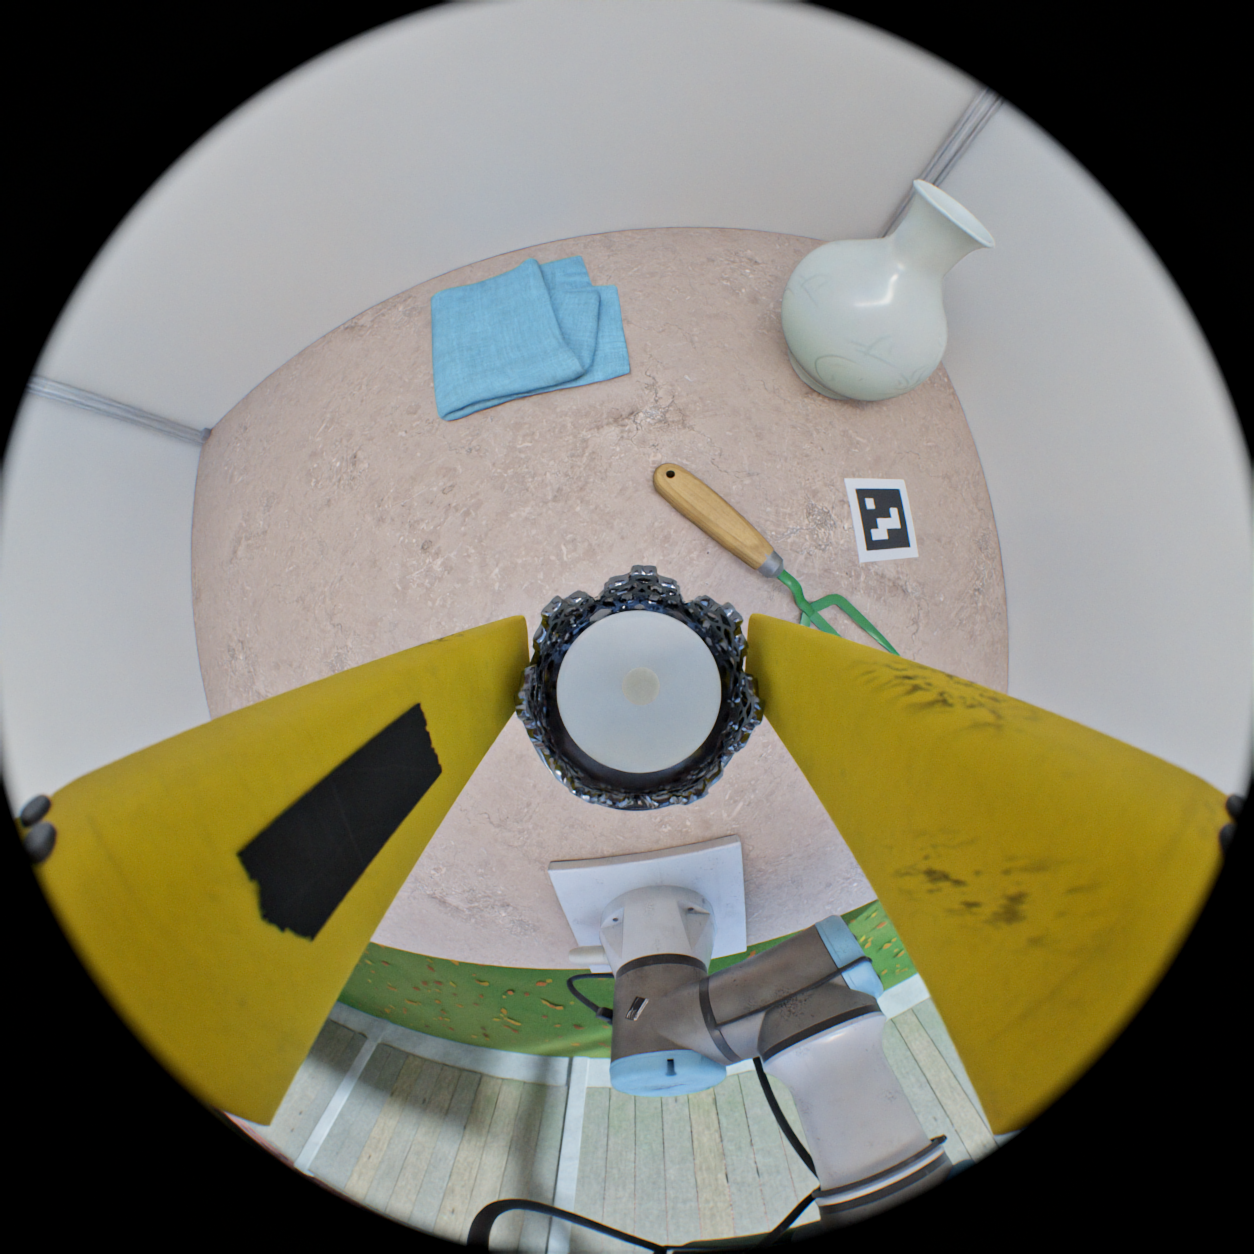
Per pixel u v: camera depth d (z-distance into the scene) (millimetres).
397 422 315
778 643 74
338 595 326
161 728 227
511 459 317
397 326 308
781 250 296
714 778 71
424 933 349
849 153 117
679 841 334
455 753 54
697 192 232
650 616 86
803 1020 116
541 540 320
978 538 312
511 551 321
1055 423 166
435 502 320
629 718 79
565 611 83
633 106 101
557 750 82
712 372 310
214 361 202
